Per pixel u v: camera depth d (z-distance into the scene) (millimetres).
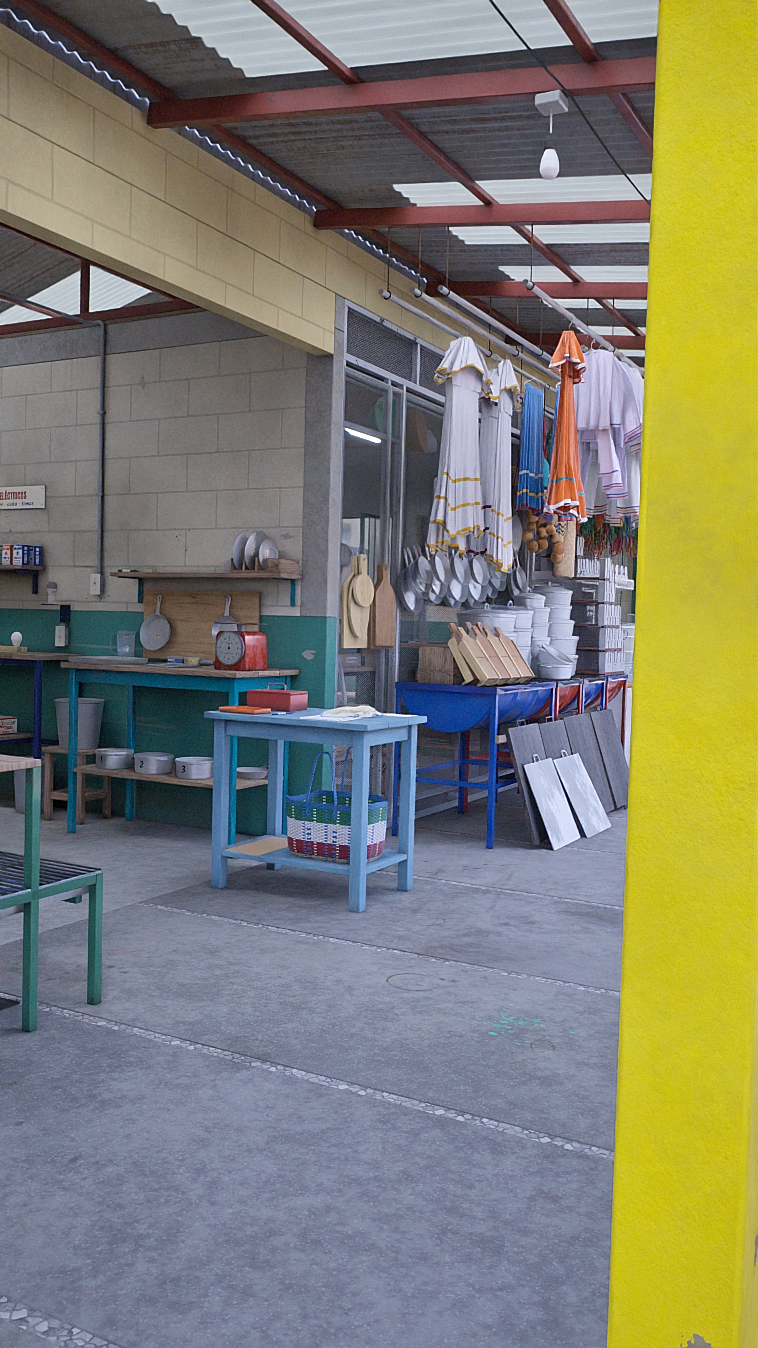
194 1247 2001
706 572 971
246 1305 1836
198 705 5947
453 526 5461
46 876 3097
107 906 4311
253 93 3979
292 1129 2473
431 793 6709
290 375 5616
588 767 6550
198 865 5064
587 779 6363
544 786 5813
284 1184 2232
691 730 981
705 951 980
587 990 3476
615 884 4922
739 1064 968
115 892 4531
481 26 3335
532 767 5770
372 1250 2007
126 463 6146
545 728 6111
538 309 6776
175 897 4478
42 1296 1845
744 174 948
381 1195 2200
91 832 5755
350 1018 3173
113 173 4078
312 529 5575
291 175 4881
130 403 6122
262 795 5761
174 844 5513
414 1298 1868
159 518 6044
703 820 978
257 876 4881
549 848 5676
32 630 6521
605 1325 1810
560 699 6583
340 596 5663
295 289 5165
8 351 6560
